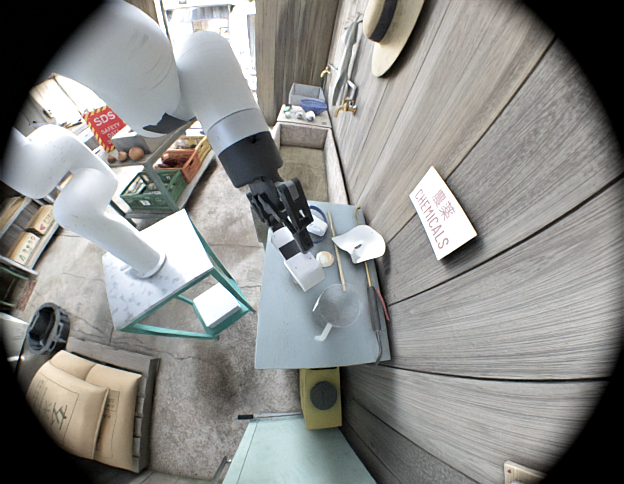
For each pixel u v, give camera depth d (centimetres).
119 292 37.3
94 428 38.6
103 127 70.4
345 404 74.2
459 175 27.6
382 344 45.9
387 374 46.0
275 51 179.6
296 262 23.6
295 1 124.9
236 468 37.0
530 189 15.3
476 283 24.0
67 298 87.2
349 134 97.6
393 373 43.3
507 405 14.1
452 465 17.7
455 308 27.7
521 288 16.5
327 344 44.0
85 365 59.8
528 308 15.2
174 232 50.8
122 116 9.5
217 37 10.5
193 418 77.3
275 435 61.7
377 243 56.9
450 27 20.8
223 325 100.5
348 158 98.1
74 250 108.4
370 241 59.1
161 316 105.4
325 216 64.4
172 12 253.2
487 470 12.2
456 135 26.9
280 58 188.9
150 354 90.3
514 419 12.4
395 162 50.4
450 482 16.1
